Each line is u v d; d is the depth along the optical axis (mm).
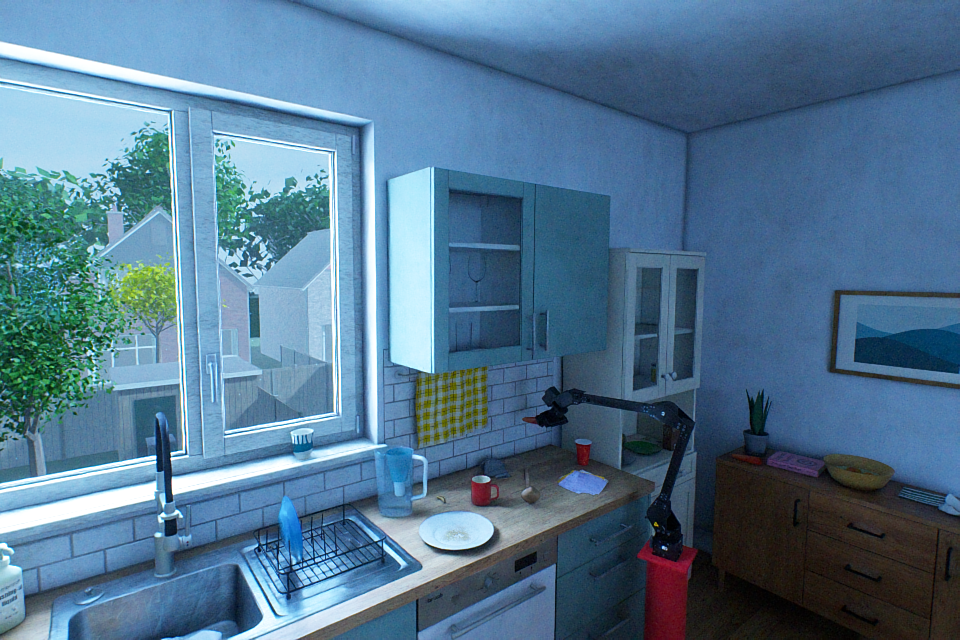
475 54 2113
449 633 1556
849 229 2602
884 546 2215
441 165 2126
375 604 1367
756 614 2687
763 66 2219
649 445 2833
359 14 1794
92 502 1503
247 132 1749
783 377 2885
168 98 1618
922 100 2353
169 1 1498
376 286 1980
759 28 1880
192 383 1719
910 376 2430
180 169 1653
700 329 2742
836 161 2632
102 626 1371
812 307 2752
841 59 2144
